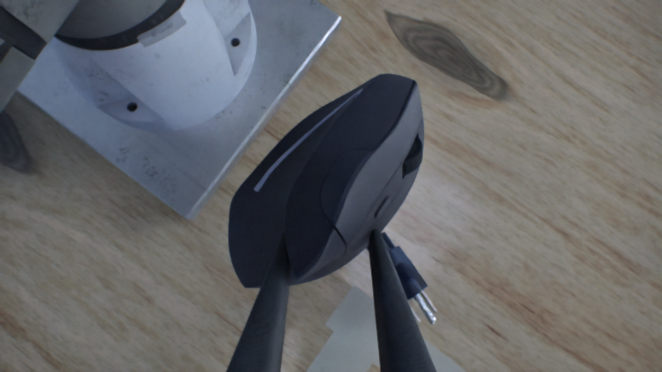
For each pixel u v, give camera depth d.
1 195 0.293
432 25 0.307
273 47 0.289
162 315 0.282
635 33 0.306
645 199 0.290
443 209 0.290
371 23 0.308
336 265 0.181
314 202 0.136
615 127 0.297
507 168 0.294
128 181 0.294
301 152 0.183
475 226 0.289
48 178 0.294
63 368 0.278
